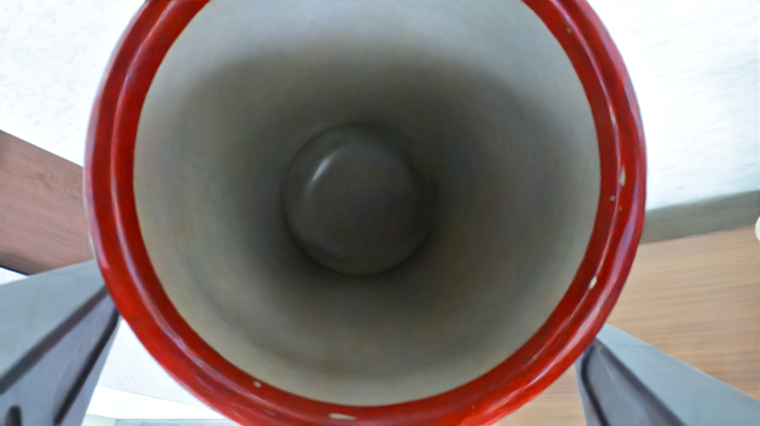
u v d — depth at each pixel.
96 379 0.093
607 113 0.094
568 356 0.091
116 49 0.091
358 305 0.149
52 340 0.076
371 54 0.138
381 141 0.198
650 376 0.093
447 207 0.170
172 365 0.088
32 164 1.220
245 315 0.119
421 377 0.104
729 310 0.291
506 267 0.126
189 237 0.116
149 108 0.097
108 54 0.260
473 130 0.143
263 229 0.155
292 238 0.182
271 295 0.133
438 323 0.128
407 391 0.099
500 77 0.123
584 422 0.313
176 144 0.112
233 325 0.109
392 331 0.131
